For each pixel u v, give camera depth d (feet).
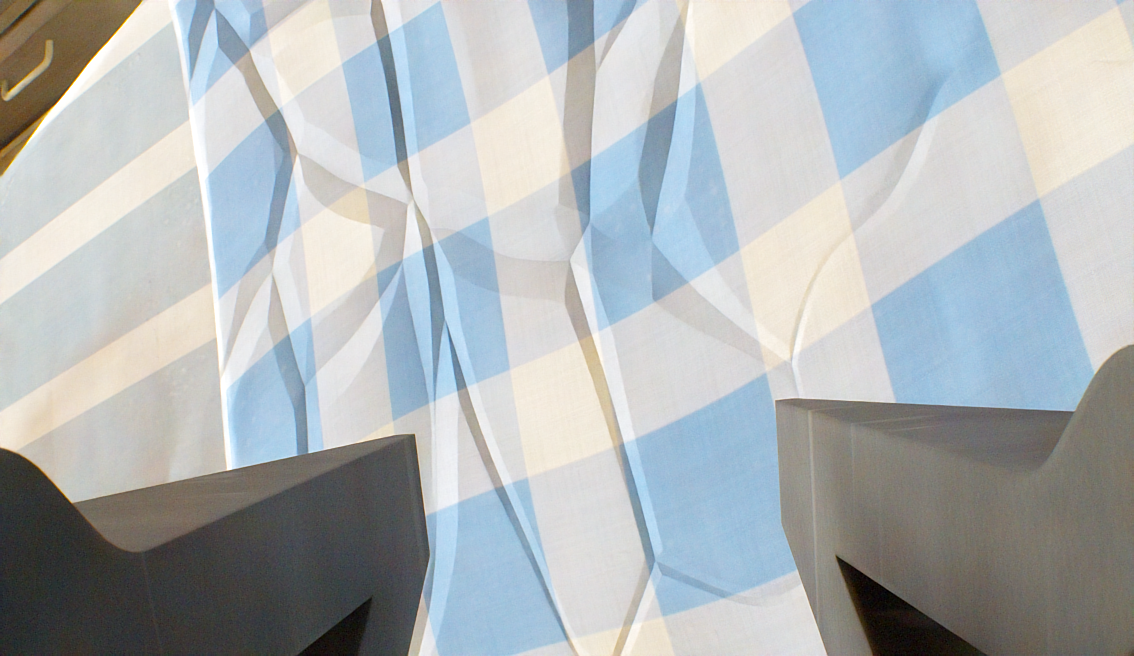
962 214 0.878
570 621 1.023
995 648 0.239
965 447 0.261
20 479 0.190
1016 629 0.229
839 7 0.957
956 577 0.257
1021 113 0.862
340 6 1.295
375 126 1.237
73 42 7.051
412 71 1.218
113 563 0.216
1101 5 0.836
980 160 0.875
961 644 0.320
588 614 1.014
